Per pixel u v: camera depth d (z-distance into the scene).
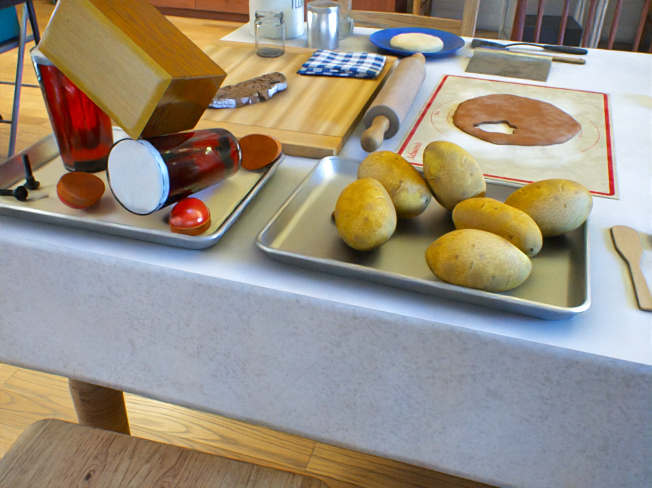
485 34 4.437
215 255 0.673
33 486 0.785
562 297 0.619
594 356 0.554
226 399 0.731
